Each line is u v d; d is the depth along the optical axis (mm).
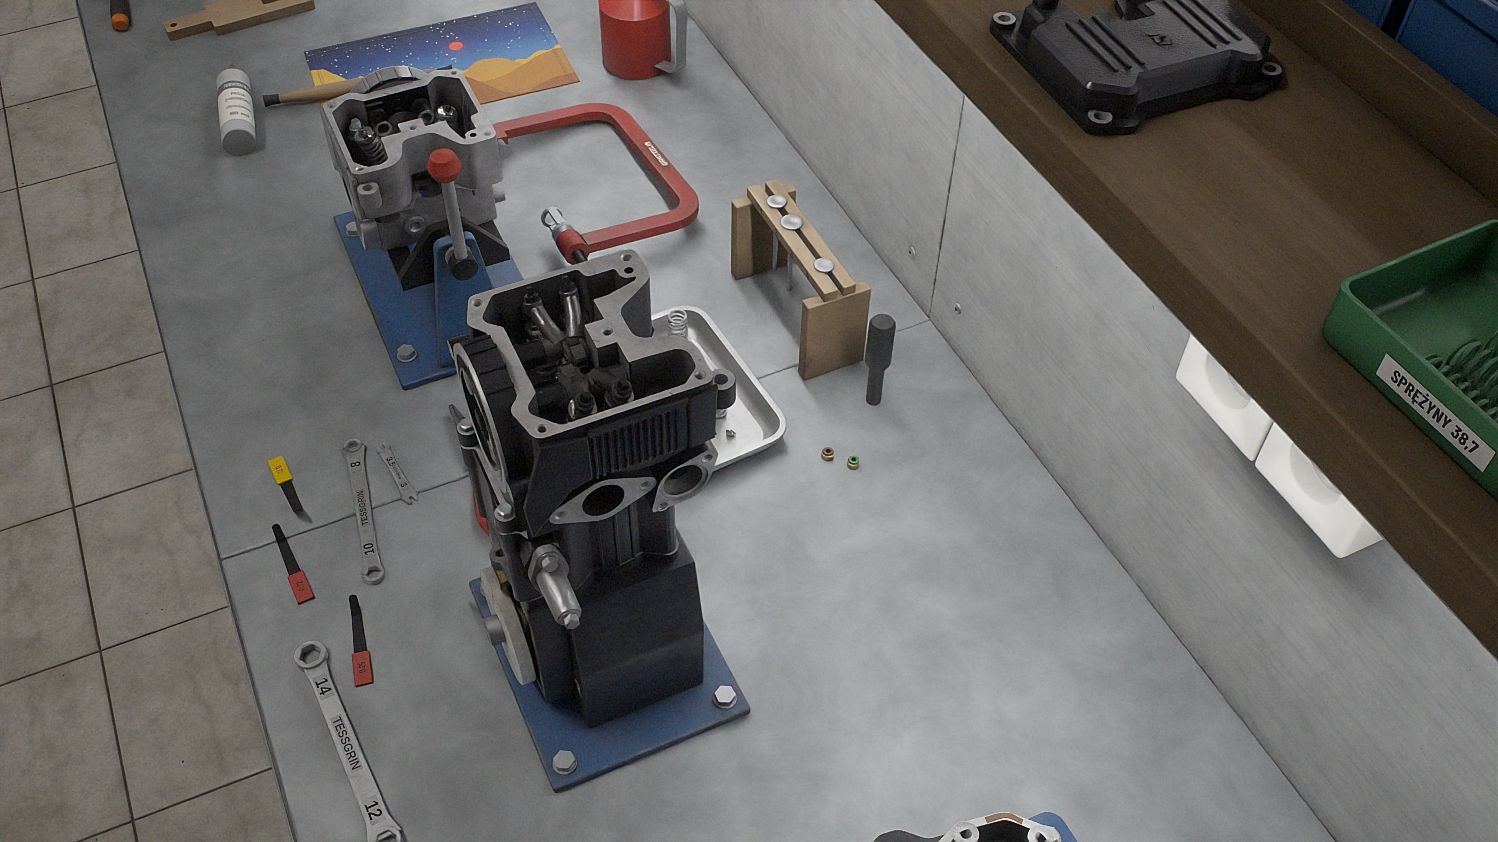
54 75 2993
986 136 1042
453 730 964
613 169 1374
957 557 1067
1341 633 840
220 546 1066
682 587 891
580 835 914
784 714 976
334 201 1338
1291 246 620
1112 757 956
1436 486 529
